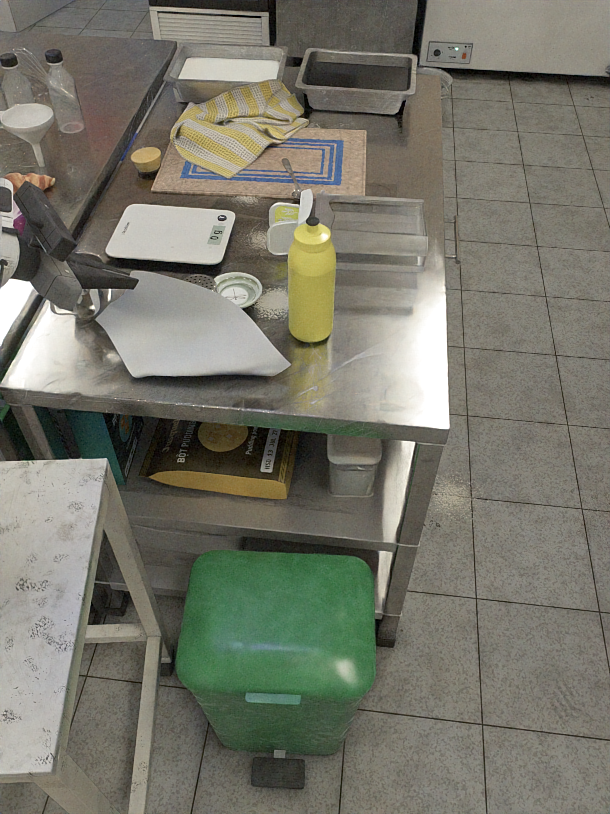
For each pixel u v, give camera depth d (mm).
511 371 2260
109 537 1161
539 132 3287
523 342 2349
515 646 1662
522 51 3504
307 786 1462
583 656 1648
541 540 1852
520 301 2488
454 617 1709
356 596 1220
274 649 1153
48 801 1441
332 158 1539
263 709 1236
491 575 1784
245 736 1396
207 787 1460
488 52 3526
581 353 2316
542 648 1659
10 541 956
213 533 1498
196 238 1319
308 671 1135
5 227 830
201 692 1153
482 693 1590
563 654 1650
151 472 1359
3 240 829
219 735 1422
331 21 3398
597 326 2404
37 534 963
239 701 1204
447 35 3489
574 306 2472
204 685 1133
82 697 1578
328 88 1628
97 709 1562
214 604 1205
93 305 1149
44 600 900
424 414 1059
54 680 833
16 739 790
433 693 1589
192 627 1184
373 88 1686
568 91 3568
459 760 1498
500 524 1883
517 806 1441
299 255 1037
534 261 2640
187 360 1091
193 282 1116
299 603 1206
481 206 2880
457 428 2102
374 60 1766
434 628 1690
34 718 804
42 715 807
